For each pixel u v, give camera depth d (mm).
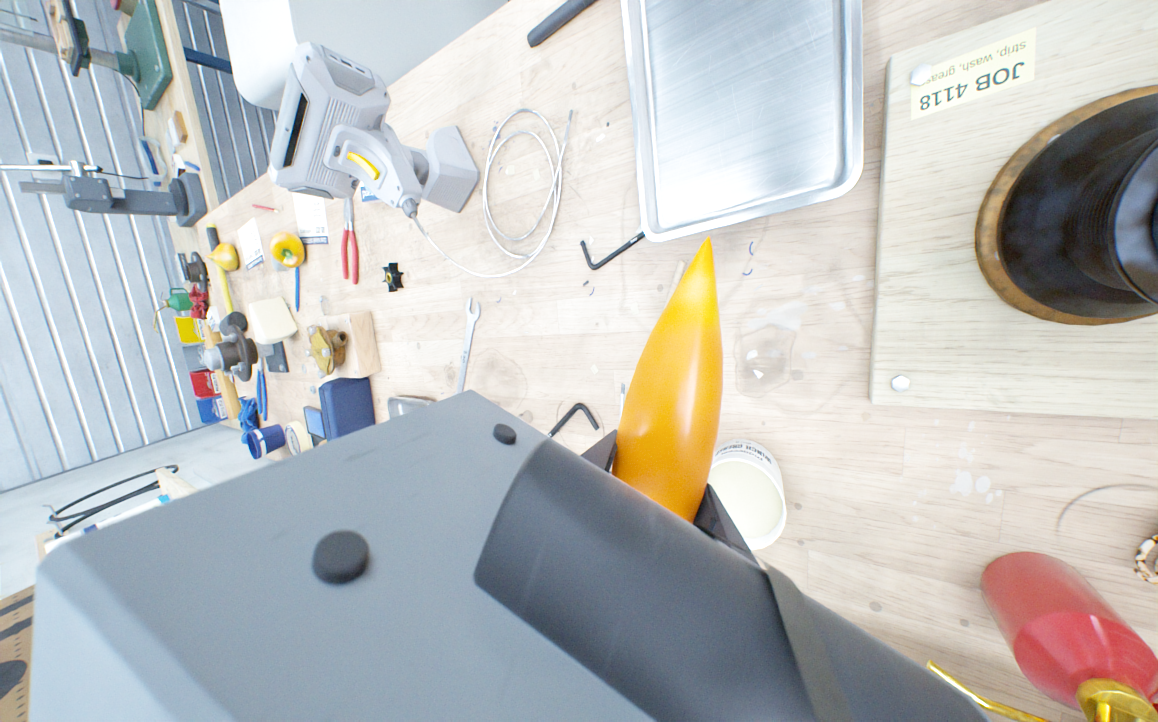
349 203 803
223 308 1376
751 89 387
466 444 80
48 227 1651
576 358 571
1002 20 282
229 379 1741
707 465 145
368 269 826
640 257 487
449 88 605
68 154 1695
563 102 504
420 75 633
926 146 316
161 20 1421
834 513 422
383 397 894
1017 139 289
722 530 128
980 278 314
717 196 423
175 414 2002
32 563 985
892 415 377
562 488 54
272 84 982
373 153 477
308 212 914
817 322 396
